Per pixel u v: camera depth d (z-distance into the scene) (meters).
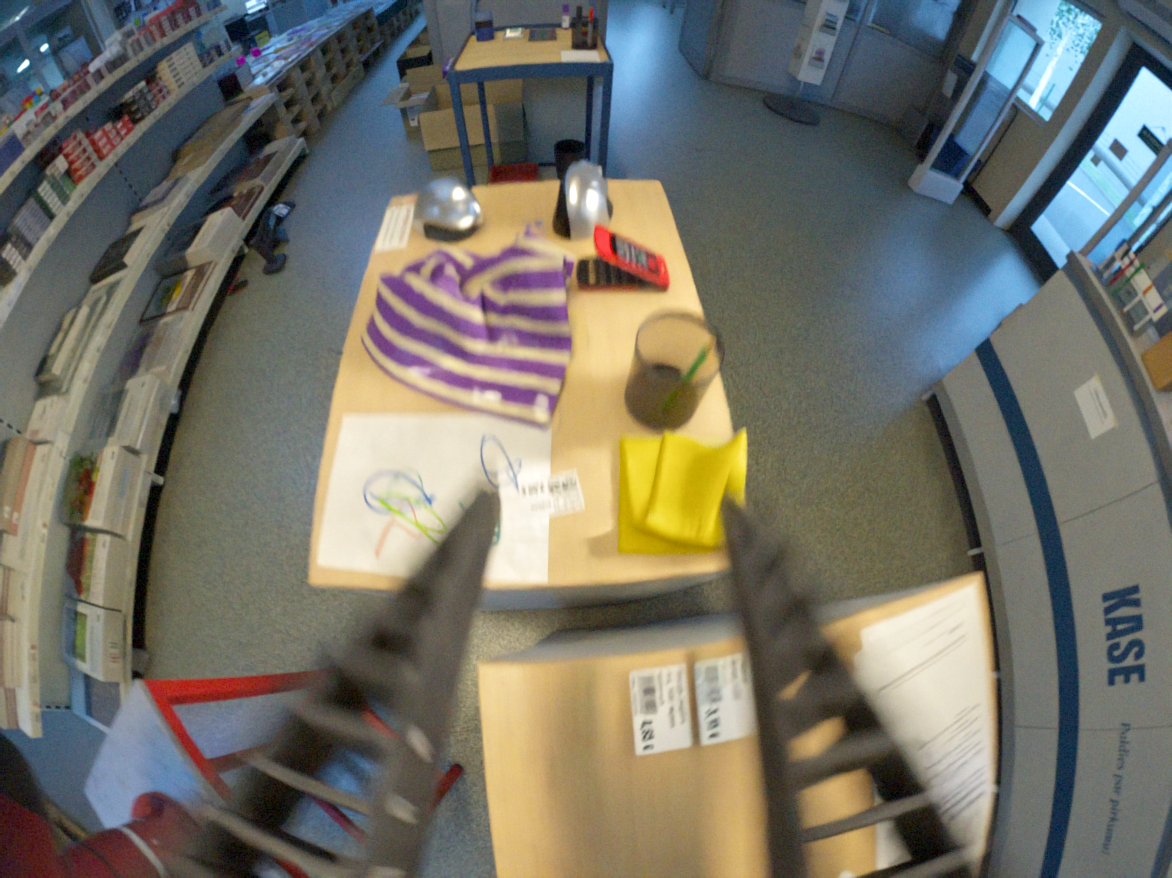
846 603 0.429
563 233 0.548
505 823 0.213
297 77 1.819
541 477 0.418
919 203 2.083
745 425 1.346
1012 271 1.926
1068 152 1.303
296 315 1.502
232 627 1.012
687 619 0.944
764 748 0.054
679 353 0.483
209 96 1.367
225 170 1.729
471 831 0.835
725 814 0.216
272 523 1.161
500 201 0.593
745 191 1.893
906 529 1.207
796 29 2.058
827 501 1.246
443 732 0.062
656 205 0.597
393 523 0.394
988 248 1.992
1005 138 1.732
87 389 1.010
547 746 0.238
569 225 0.537
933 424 1.378
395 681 0.056
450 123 1.650
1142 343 0.494
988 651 0.252
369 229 1.711
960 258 1.874
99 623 0.730
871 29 1.879
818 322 1.545
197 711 0.874
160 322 1.280
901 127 2.566
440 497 0.407
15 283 0.473
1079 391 0.679
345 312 1.503
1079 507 0.682
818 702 0.053
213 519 1.149
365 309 0.503
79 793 0.538
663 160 1.973
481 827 0.843
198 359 1.417
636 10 3.781
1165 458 0.378
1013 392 0.938
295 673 0.744
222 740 0.850
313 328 1.473
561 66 0.852
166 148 1.201
